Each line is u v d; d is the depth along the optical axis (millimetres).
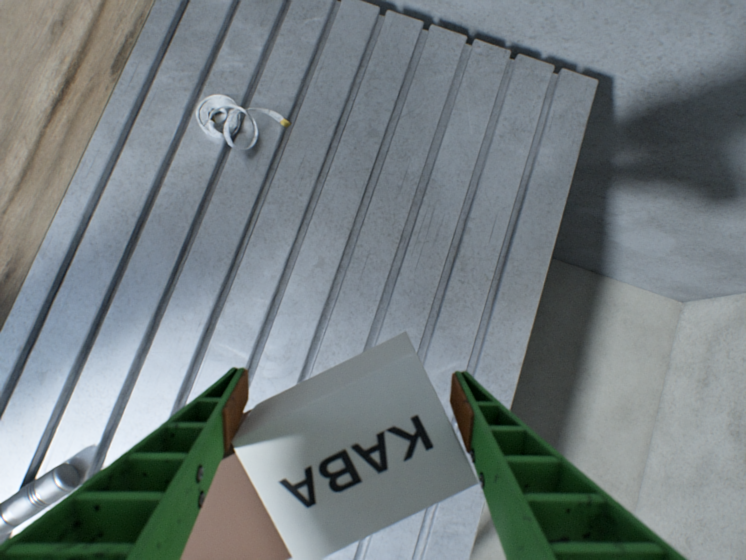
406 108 503
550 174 500
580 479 100
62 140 476
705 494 1085
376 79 506
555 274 1387
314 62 519
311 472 128
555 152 504
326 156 498
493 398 134
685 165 754
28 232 460
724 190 785
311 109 497
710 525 1045
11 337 444
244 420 149
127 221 467
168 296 470
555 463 106
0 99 479
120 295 455
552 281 1383
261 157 485
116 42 496
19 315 447
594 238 1152
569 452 1308
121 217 468
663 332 1377
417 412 128
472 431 128
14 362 441
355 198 484
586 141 780
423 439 128
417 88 507
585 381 1341
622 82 627
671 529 1148
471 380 145
